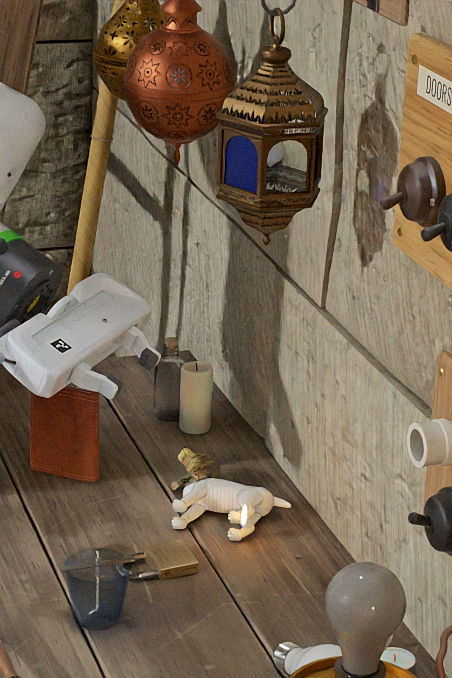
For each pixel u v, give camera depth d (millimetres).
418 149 1470
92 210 2122
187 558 1685
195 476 1827
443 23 1431
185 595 1645
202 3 2030
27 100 1778
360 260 1643
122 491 1841
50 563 1697
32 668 1519
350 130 1663
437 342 1491
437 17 1438
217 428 1998
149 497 1830
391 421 1604
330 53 1675
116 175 2503
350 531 1726
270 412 1936
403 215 1459
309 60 1719
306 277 1794
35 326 1735
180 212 2220
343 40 1662
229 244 2039
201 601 1636
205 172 2095
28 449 1927
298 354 1831
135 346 1809
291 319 1844
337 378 1724
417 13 1469
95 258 2673
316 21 1694
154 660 1538
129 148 2433
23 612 1605
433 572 1540
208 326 2134
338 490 1748
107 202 2567
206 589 1657
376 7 1527
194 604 1630
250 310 1975
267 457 1932
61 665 1525
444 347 1478
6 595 1632
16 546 1721
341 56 1668
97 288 1824
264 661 1543
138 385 2104
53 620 1594
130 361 2173
